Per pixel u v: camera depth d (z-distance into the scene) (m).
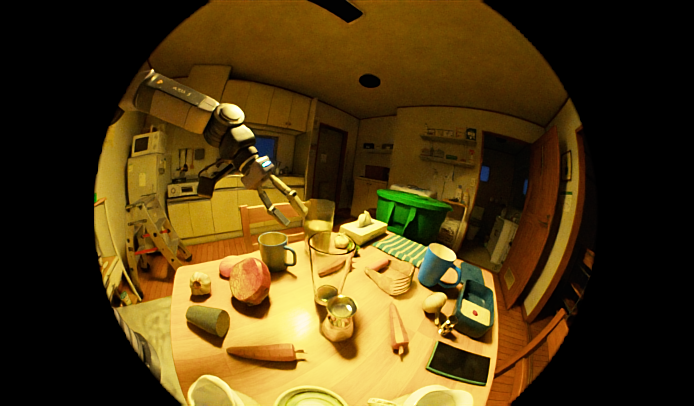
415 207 0.957
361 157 3.368
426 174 2.108
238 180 1.500
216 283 0.246
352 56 1.056
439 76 1.028
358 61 1.141
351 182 3.656
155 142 0.519
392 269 0.440
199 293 0.183
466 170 1.647
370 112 2.725
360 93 1.964
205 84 0.782
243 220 0.538
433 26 0.360
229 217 1.525
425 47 0.662
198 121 0.118
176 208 0.965
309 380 0.119
